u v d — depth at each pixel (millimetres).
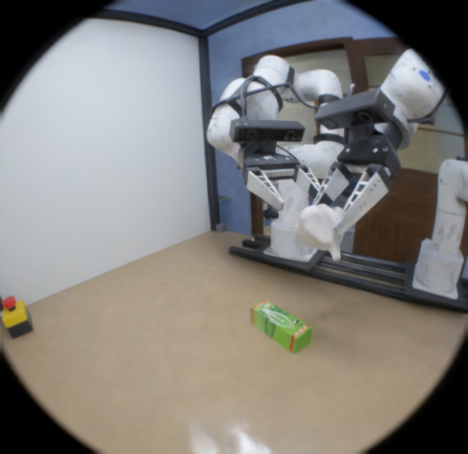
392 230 1262
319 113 265
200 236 867
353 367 263
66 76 385
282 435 183
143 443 168
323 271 518
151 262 671
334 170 278
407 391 184
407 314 336
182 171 772
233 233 875
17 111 311
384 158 193
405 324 313
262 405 232
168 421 207
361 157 229
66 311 418
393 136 209
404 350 258
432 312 314
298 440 171
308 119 3155
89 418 185
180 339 364
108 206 592
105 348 328
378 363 254
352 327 347
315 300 443
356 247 1506
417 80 148
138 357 317
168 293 508
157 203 720
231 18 551
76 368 269
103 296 490
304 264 543
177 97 685
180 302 473
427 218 1031
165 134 689
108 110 521
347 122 227
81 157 498
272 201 292
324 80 398
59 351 296
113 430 177
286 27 1296
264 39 1469
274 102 424
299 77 448
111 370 282
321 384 249
